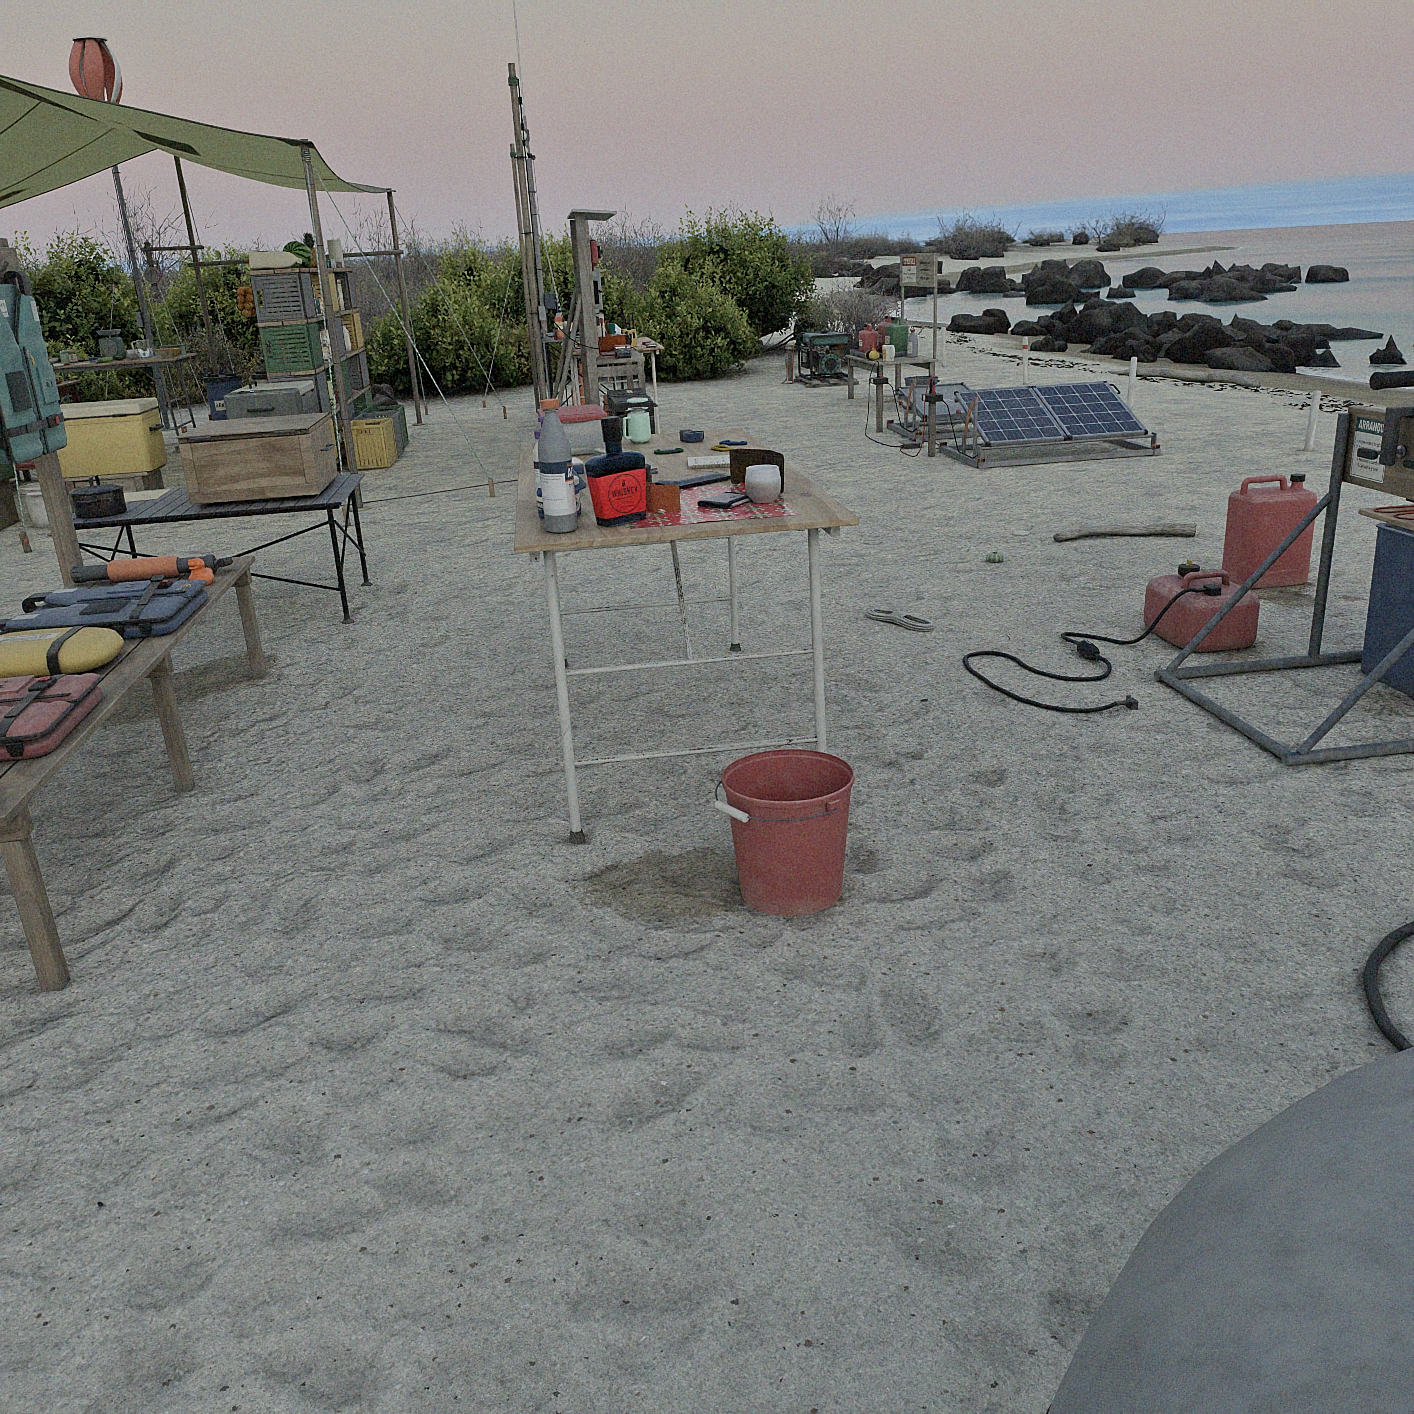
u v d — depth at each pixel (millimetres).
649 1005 2271
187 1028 2283
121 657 3149
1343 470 3592
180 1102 2075
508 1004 2300
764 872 2515
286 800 3267
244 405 7366
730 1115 1967
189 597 3501
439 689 4068
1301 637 4074
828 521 2629
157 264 28482
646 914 2589
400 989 2369
